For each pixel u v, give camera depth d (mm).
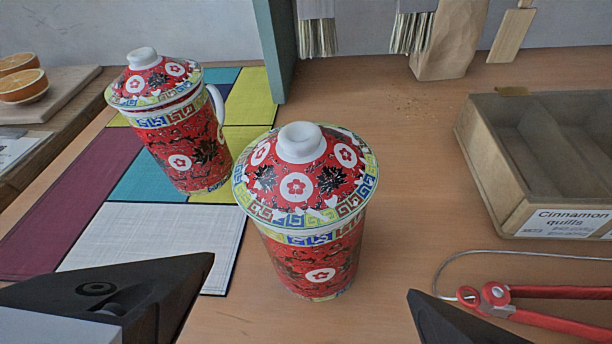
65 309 57
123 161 354
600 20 429
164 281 80
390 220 265
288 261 170
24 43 549
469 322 94
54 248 274
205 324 217
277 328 211
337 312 215
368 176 145
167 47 528
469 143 297
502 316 194
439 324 96
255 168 148
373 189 142
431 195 280
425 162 311
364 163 150
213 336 211
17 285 63
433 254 239
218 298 230
